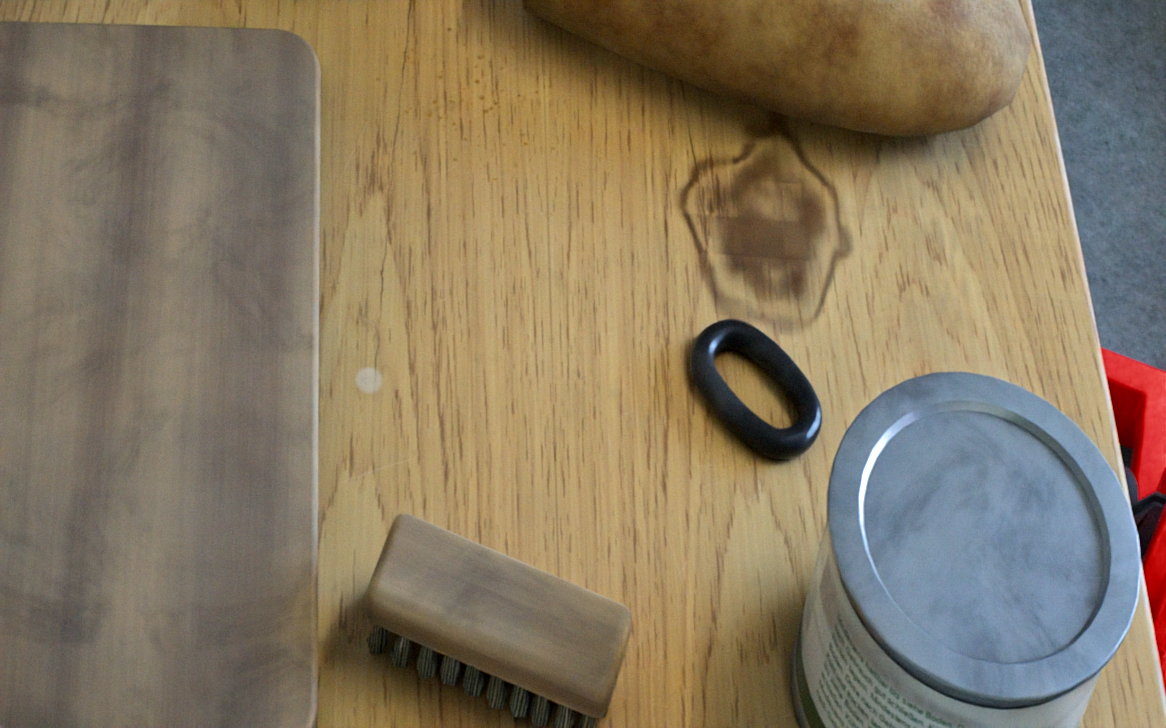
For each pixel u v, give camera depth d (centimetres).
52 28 95.4
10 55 94.2
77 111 92.9
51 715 77.5
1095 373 94.6
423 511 86.5
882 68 96.1
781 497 89.0
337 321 91.0
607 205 96.2
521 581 81.1
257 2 100.3
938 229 97.9
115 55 94.9
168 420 85.0
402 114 97.6
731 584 86.4
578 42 101.4
